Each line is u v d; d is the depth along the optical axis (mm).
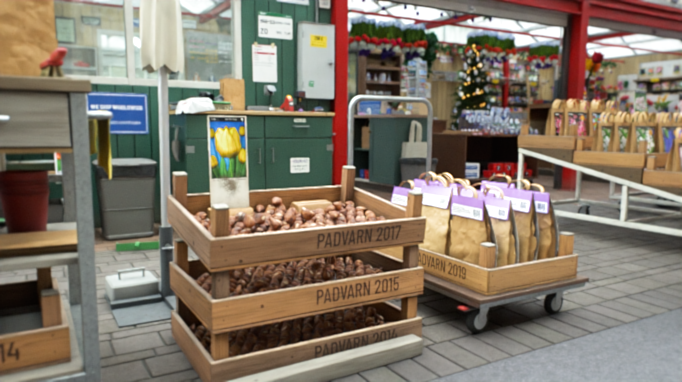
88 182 1253
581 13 6243
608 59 12320
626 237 3764
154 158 4100
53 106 1198
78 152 1236
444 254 2175
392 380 1612
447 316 2161
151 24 2129
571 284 2111
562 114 4023
